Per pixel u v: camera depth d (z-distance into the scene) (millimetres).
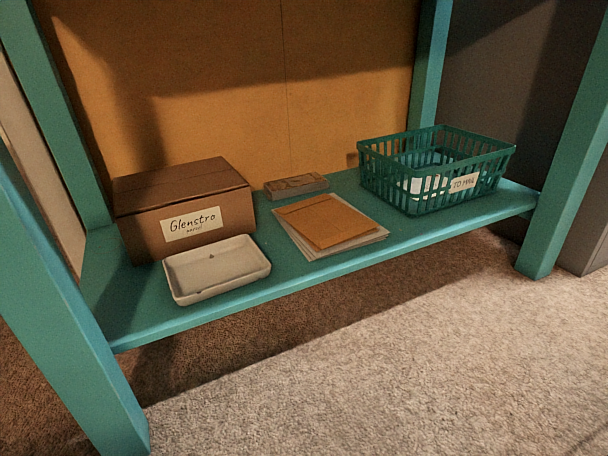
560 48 774
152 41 758
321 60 934
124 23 723
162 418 616
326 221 741
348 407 614
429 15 943
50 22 676
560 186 748
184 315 554
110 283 635
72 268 1019
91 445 583
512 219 995
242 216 729
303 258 668
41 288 365
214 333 778
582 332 723
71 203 833
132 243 649
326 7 875
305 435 577
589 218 810
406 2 957
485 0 901
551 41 787
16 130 721
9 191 320
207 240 718
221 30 803
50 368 414
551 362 667
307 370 683
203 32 790
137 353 743
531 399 607
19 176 353
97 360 436
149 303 583
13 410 646
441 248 1006
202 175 747
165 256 691
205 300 582
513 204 802
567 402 599
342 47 941
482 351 697
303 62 916
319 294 868
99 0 690
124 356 738
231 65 847
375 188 911
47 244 376
